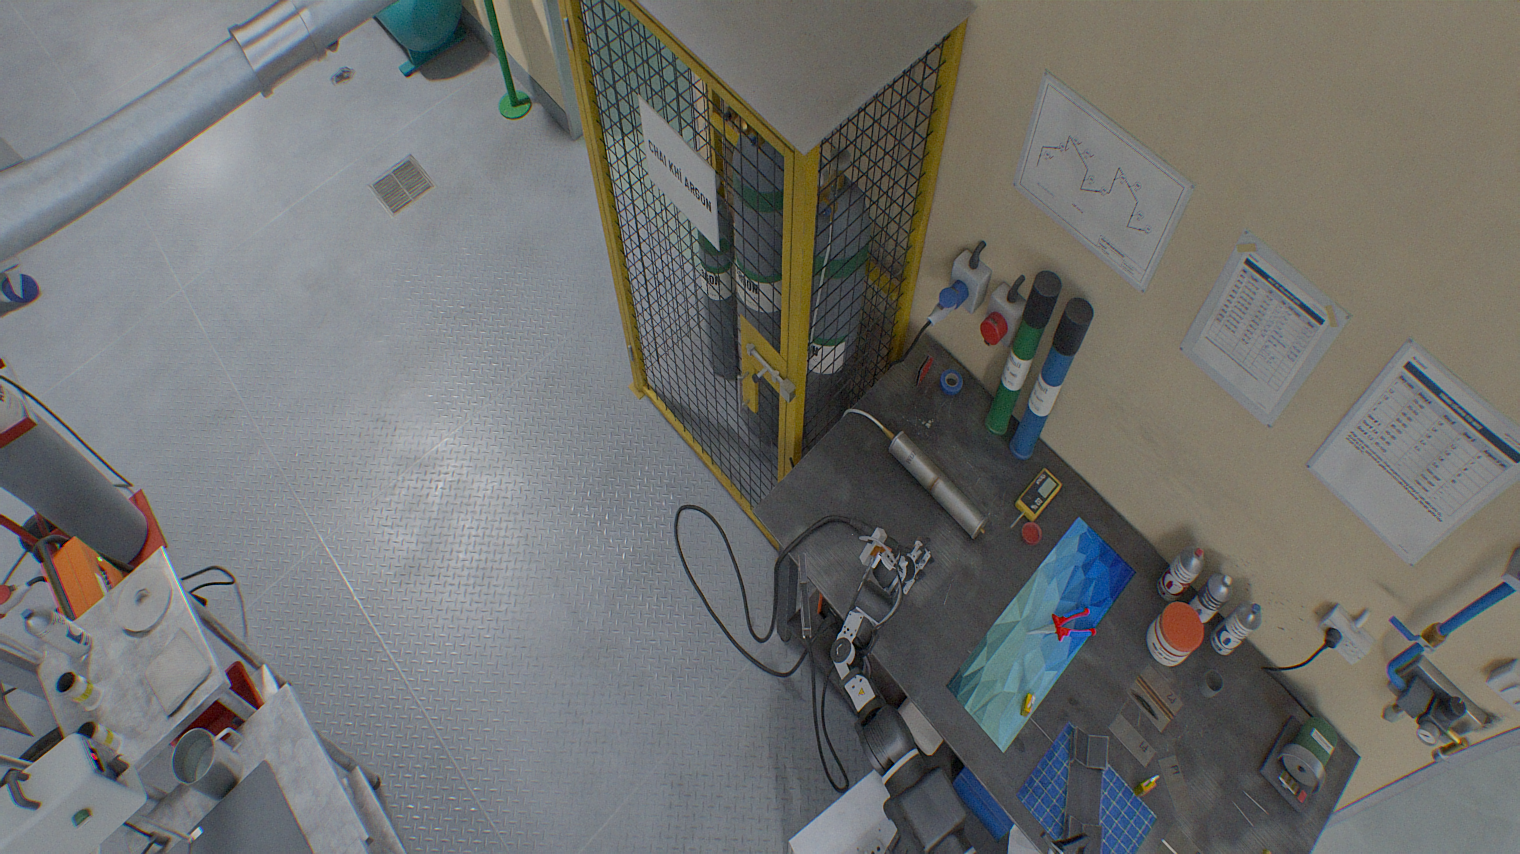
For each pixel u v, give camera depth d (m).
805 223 1.960
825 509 2.502
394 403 3.658
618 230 2.957
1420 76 1.338
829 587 2.397
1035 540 2.463
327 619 3.243
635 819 2.948
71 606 2.498
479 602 3.279
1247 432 2.013
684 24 1.949
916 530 2.476
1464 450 1.588
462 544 3.381
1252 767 2.196
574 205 4.152
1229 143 1.681
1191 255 1.887
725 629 3.225
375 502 3.457
